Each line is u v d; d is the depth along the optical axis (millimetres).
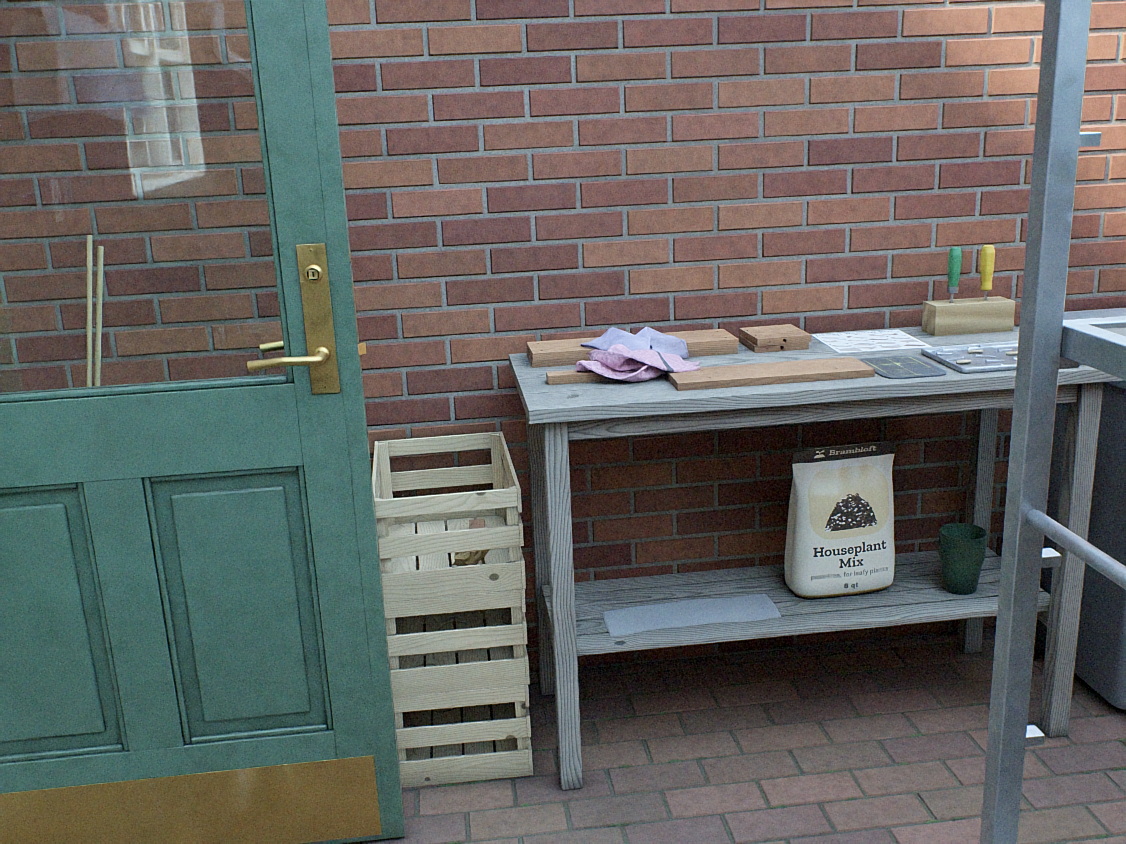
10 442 1902
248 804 2149
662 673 2820
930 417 2773
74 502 1960
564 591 2222
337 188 1849
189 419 1927
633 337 2380
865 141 2559
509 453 2668
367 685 2110
